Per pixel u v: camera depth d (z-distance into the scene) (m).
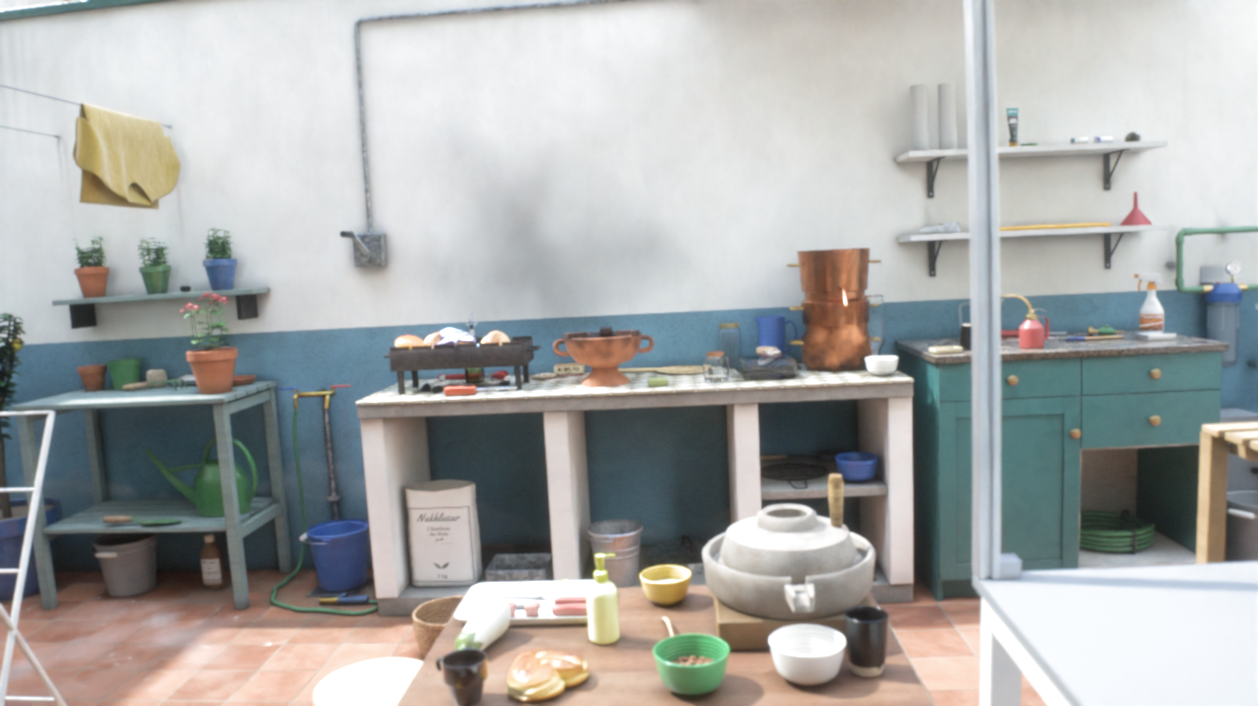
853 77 3.361
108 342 3.659
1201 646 0.986
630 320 3.513
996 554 1.230
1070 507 2.948
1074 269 3.384
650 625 1.802
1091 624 1.068
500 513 3.629
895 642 1.656
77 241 3.621
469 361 3.127
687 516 3.582
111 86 3.543
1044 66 3.311
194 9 3.488
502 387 3.055
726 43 3.377
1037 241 3.382
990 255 1.190
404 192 3.514
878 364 2.977
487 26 3.426
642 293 3.498
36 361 3.689
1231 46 3.257
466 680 1.475
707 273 3.474
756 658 1.626
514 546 3.611
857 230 3.421
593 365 3.139
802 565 1.656
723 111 3.405
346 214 3.538
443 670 1.489
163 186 3.421
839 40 3.349
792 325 3.475
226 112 3.525
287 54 3.485
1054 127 3.333
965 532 2.987
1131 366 2.886
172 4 3.492
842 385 2.941
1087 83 3.307
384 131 3.494
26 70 3.558
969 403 2.933
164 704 2.540
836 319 3.148
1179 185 3.325
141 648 2.945
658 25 3.385
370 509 3.108
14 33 3.545
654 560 3.311
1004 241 3.390
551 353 3.546
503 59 3.435
